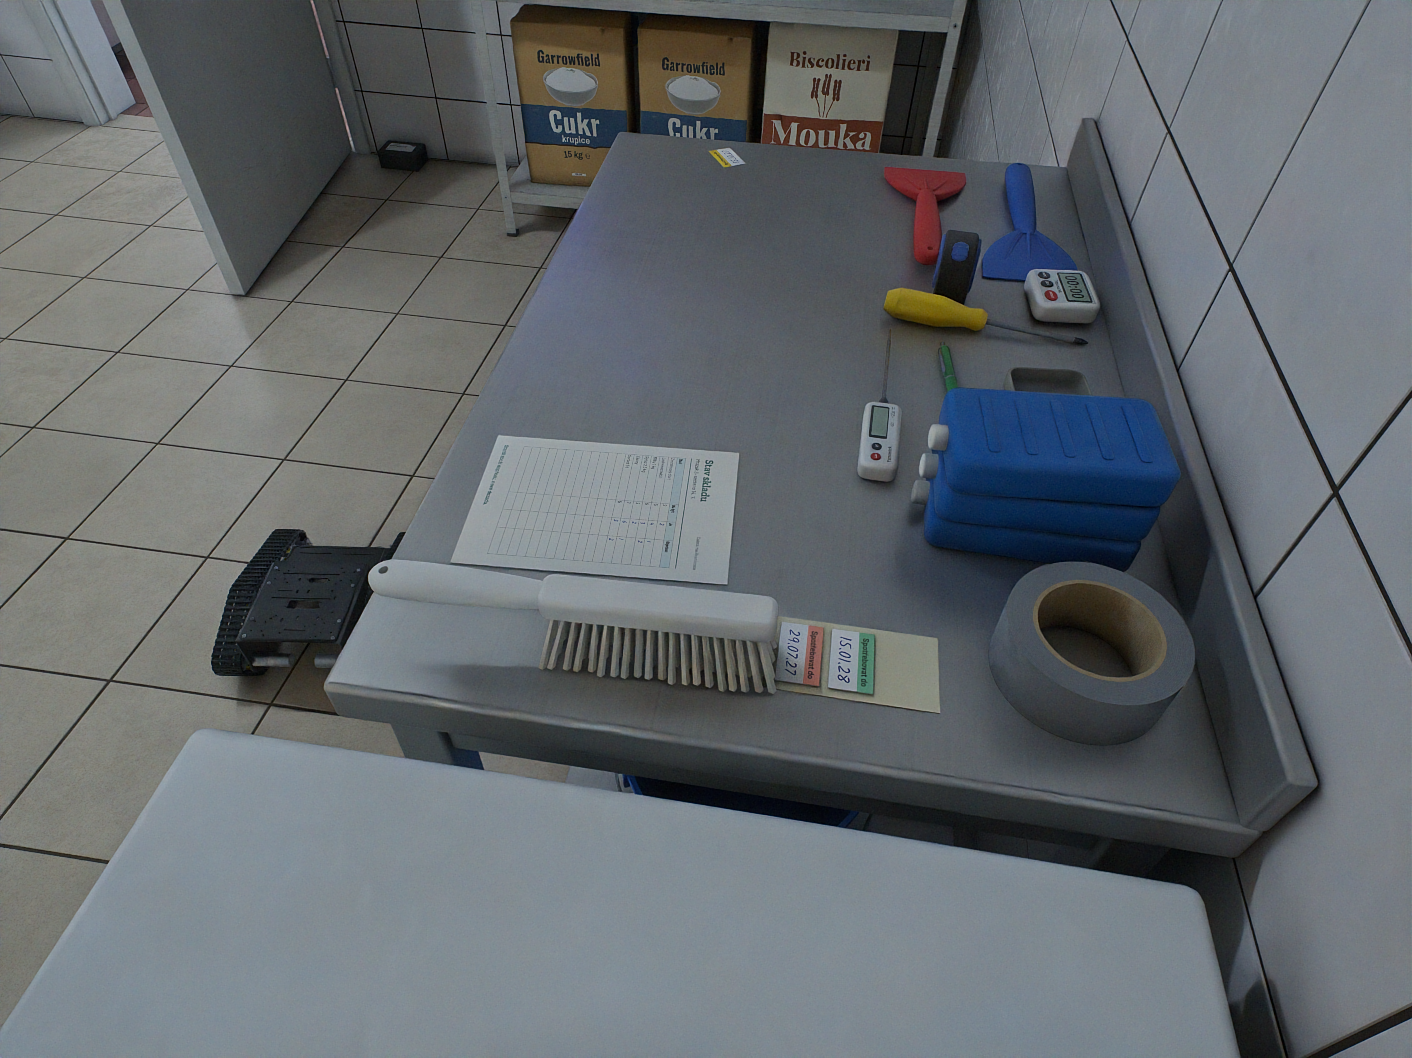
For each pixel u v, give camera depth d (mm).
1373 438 490
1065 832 614
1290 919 507
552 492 721
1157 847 596
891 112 2685
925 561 677
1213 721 581
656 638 605
